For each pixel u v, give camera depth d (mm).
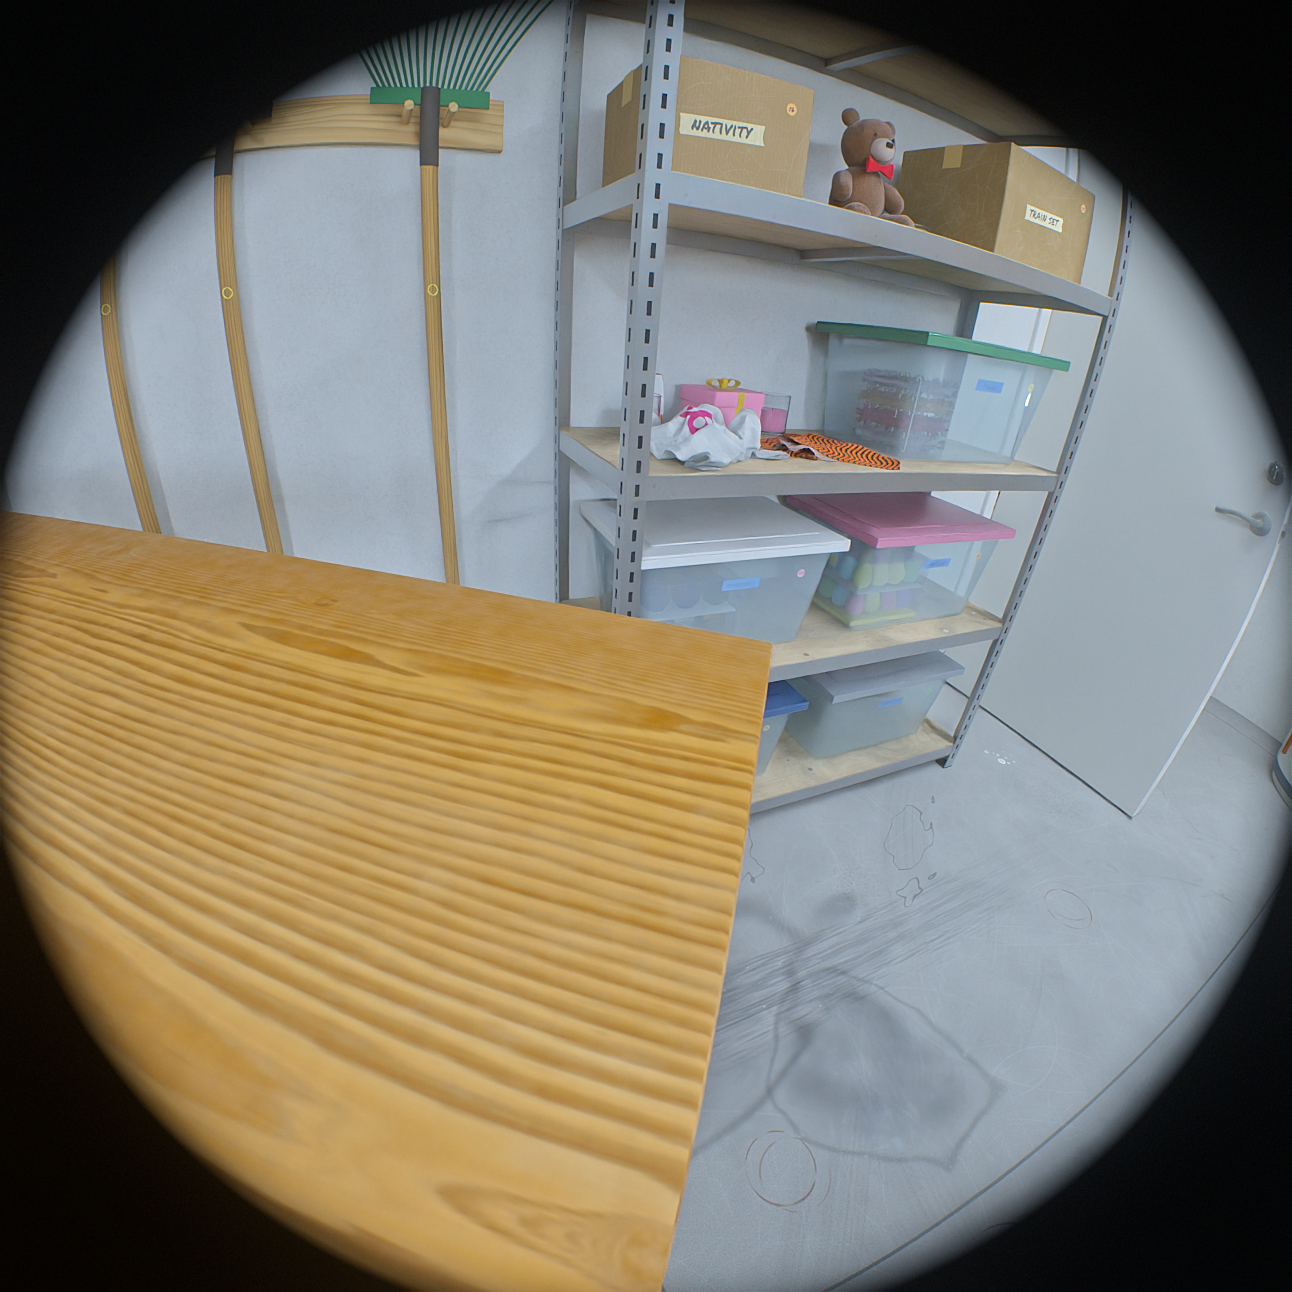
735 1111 966
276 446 1077
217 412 1004
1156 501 1480
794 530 1261
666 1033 173
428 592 425
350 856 220
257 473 1029
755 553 1158
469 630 381
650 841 239
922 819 1635
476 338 1126
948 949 1272
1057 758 1886
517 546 1383
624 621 408
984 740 1986
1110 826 1638
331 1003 170
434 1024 169
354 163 891
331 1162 131
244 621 370
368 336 1048
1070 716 1825
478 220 1019
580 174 1040
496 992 180
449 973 184
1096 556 1674
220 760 257
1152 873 1476
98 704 281
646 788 266
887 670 1619
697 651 379
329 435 1107
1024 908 1375
